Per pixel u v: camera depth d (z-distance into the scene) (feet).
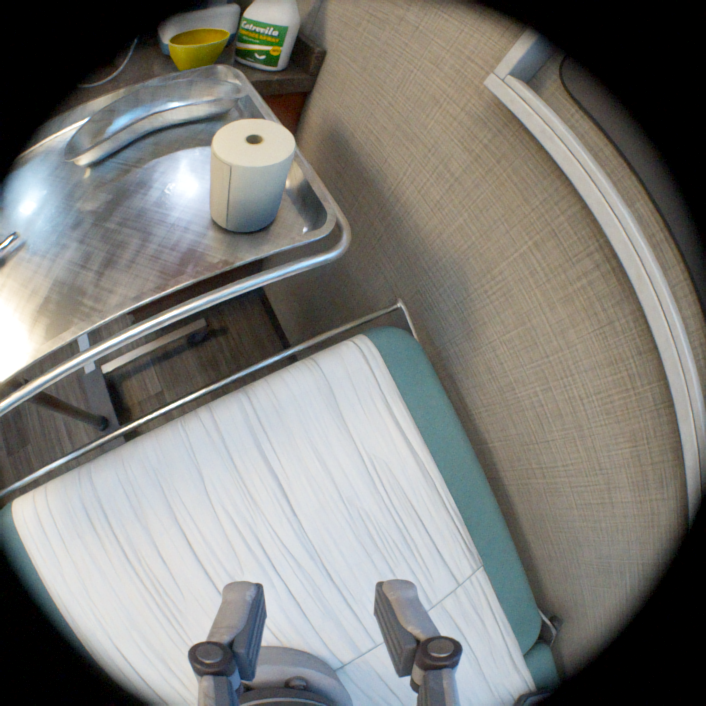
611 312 0.816
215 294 0.746
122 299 0.715
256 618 0.259
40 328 0.620
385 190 1.502
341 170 1.708
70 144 0.637
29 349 0.597
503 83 0.637
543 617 1.306
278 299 3.489
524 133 0.793
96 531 0.848
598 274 0.811
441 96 0.963
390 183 1.451
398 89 1.099
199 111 0.851
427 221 1.375
